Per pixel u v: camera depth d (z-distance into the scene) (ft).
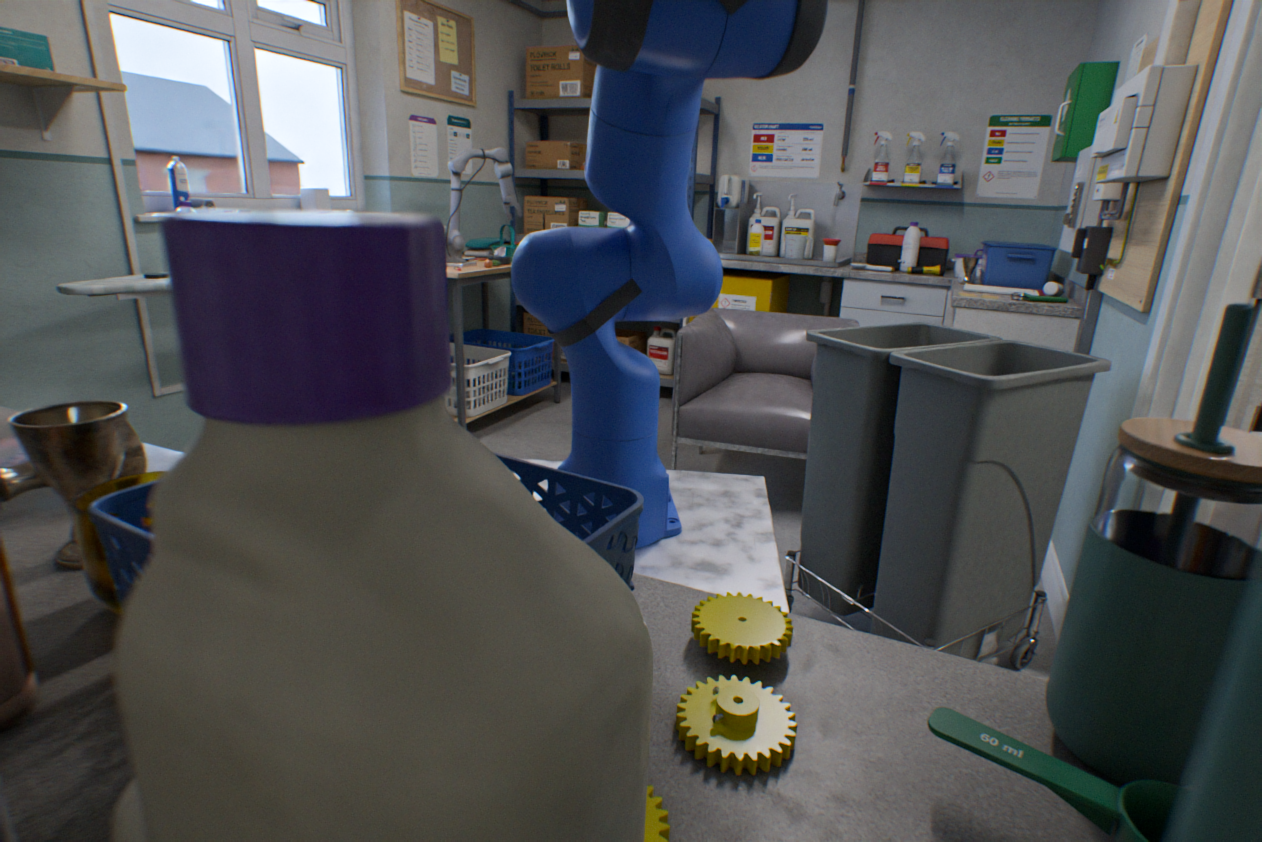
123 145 7.567
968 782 1.212
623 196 2.314
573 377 2.760
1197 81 5.198
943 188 11.862
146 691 0.479
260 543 0.442
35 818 1.078
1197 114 5.175
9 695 1.234
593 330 2.580
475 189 13.249
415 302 0.480
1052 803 1.177
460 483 0.514
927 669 1.509
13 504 2.094
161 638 0.473
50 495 2.161
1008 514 5.285
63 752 1.201
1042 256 9.314
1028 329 8.216
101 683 1.366
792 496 9.739
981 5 11.287
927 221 12.445
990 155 11.778
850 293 11.495
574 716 0.443
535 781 0.418
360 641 0.426
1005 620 5.791
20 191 6.812
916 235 11.191
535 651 0.448
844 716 1.360
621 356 2.665
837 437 5.887
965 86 11.669
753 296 12.276
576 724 0.444
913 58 11.868
